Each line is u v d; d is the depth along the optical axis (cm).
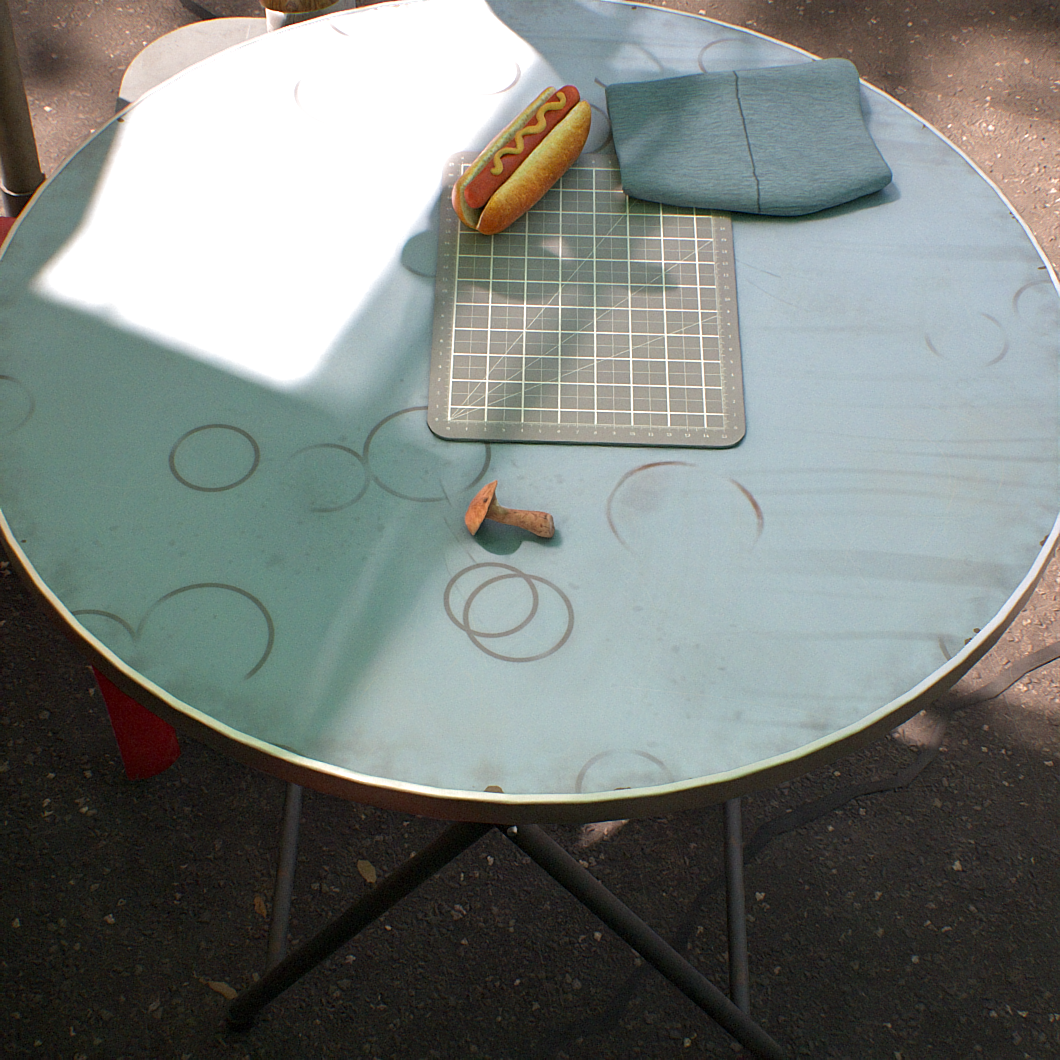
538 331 150.6
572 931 203.8
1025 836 212.1
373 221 158.0
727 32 173.9
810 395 147.8
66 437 143.3
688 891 207.0
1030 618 229.9
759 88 164.0
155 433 143.7
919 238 158.5
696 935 203.9
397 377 147.7
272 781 213.8
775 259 156.6
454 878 207.2
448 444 143.8
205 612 134.1
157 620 133.6
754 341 151.0
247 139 163.6
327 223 157.7
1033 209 272.6
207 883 206.0
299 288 153.2
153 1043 195.1
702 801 128.2
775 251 157.1
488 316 151.4
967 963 202.8
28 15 292.7
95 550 137.1
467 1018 197.6
